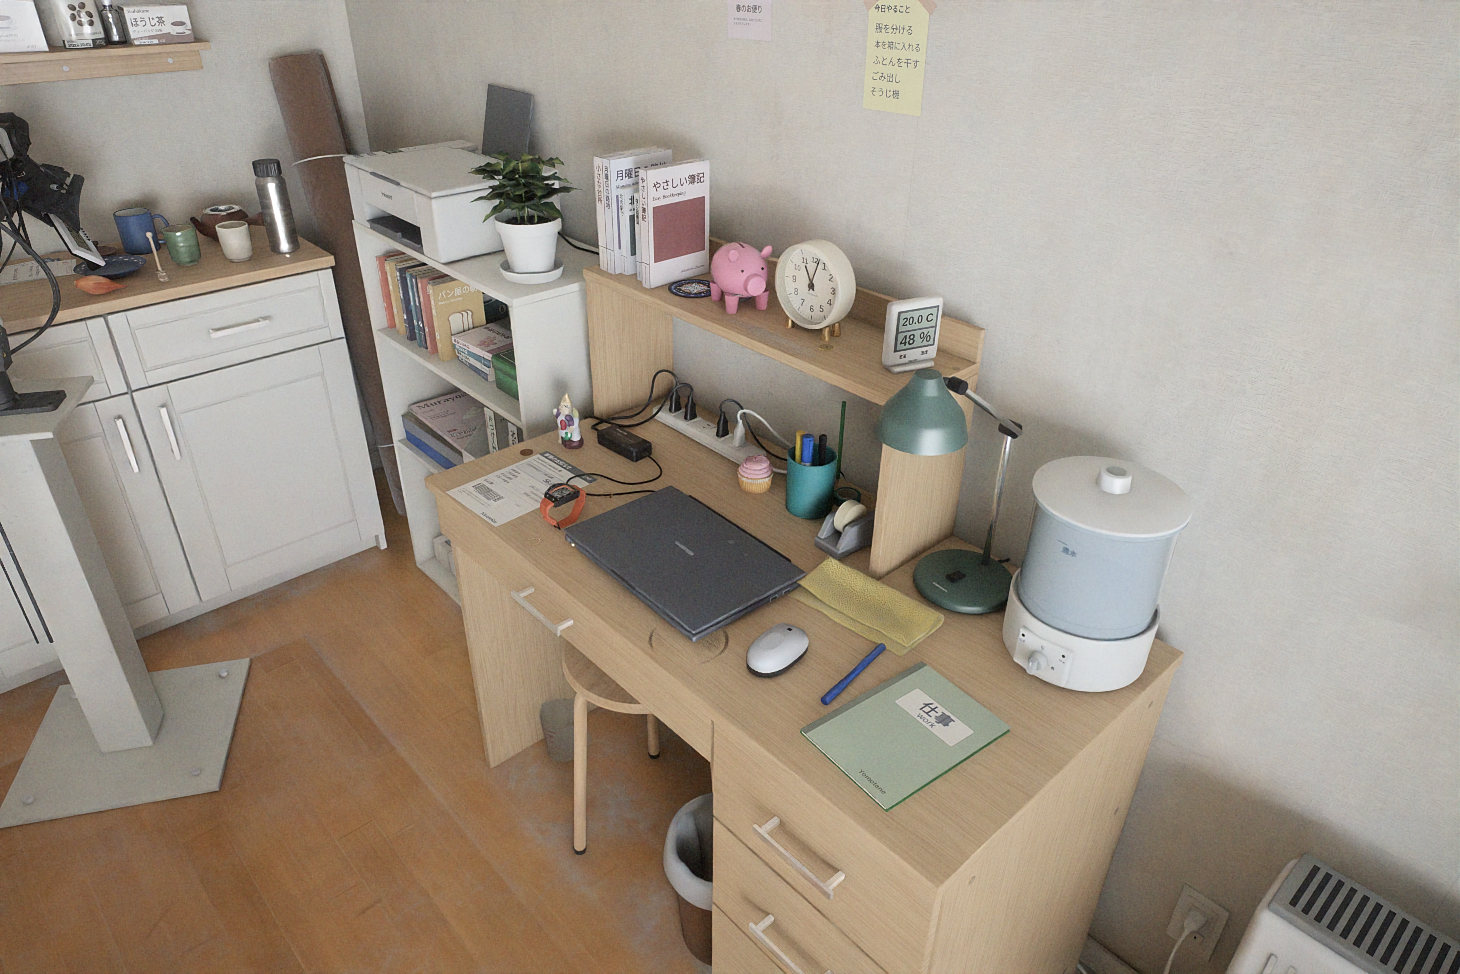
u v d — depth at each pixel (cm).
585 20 182.9
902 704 119.8
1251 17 101.6
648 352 188.4
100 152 230.0
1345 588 114.4
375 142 268.4
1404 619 110.7
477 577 181.4
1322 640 118.5
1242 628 125.8
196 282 212.9
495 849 187.0
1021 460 142.8
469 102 224.1
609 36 179.3
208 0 232.8
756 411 184.7
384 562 268.0
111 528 219.7
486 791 199.2
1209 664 131.2
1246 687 128.3
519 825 192.0
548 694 207.6
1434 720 112.0
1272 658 124.2
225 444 229.9
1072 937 154.3
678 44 166.5
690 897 155.2
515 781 201.6
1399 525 107.7
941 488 145.2
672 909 176.3
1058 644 119.6
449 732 213.3
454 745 210.0
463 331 214.9
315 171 248.0
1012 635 126.1
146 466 219.6
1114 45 112.8
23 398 171.1
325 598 253.8
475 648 188.0
